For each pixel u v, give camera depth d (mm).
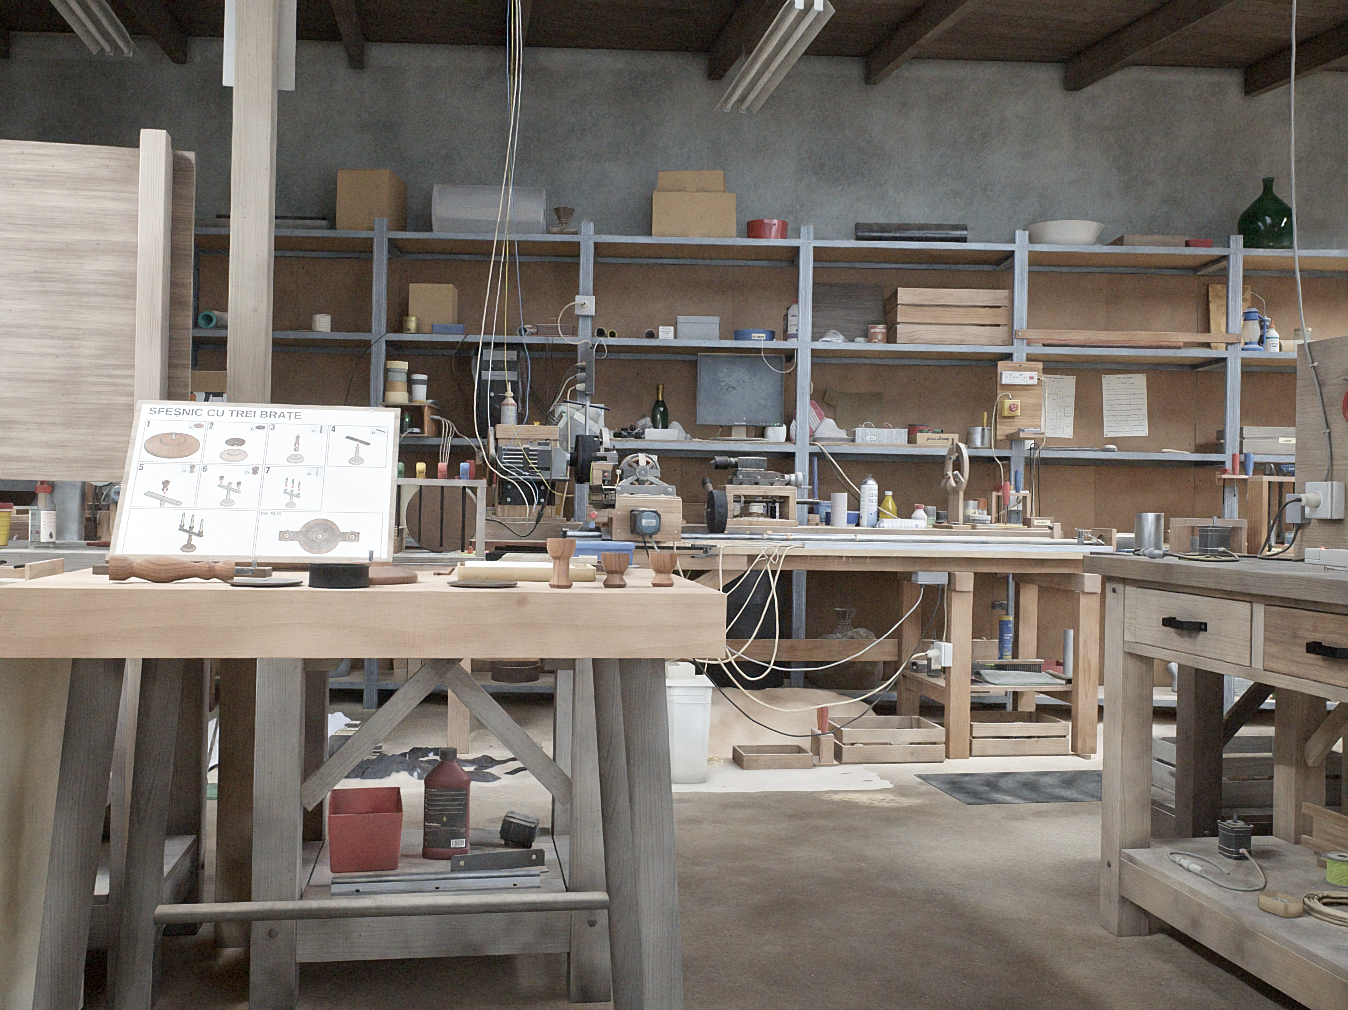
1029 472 6150
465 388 6168
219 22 5974
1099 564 2930
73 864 1684
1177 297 6152
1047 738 5158
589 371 5687
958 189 6190
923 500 6153
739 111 5703
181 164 2384
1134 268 6156
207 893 3071
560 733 2914
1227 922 2491
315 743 2823
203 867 2818
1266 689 3207
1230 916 2483
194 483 2114
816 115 6196
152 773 2113
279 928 2357
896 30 5725
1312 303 6148
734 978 2596
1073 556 4915
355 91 6209
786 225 5924
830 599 6152
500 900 2244
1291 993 2298
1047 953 2780
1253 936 2409
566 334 5799
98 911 2355
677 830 3749
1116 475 6148
